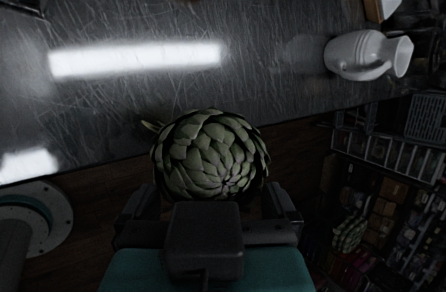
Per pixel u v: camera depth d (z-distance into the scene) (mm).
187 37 277
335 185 2676
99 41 225
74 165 252
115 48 237
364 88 563
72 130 239
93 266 1279
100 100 247
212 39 296
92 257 1258
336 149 2250
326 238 2027
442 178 1512
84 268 1249
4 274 610
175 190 162
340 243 1819
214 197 172
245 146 180
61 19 198
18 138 210
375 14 443
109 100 252
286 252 101
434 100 1230
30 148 220
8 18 174
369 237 2039
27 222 882
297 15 361
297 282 85
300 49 389
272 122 408
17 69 191
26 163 221
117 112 262
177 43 273
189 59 289
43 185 958
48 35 197
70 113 233
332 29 421
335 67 409
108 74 242
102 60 233
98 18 216
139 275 87
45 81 209
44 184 960
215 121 184
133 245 106
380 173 1830
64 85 220
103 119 255
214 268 81
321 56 426
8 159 210
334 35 429
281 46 364
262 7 319
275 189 166
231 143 161
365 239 2082
